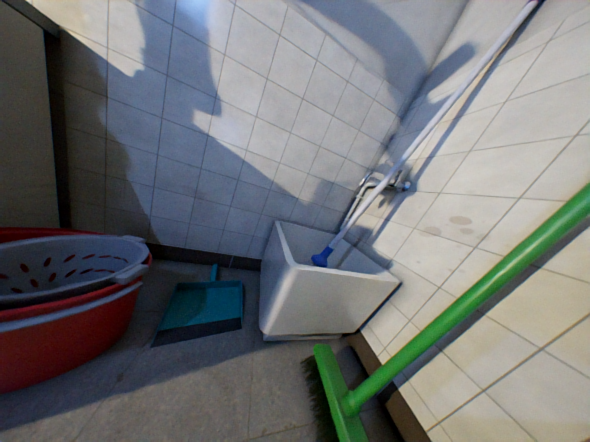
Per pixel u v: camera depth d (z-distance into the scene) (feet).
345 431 0.910
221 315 1.685
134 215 1.940
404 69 1.996
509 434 0.787
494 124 1.239
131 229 1.997
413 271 1.449
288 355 1.511
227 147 1.874
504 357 0.869
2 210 1.295
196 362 1.236
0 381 0.798
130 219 1.948
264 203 2.264
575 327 0.723
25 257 0.935
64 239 1.065
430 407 1.072
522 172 1.023
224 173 1.982
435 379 1.092
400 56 1.926
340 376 1.208
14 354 0.760
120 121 1.570
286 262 1.135
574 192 0.832
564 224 0.650
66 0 1.223
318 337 1.756
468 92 1.501
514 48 1.275
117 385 0.997
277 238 1.714
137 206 1.908
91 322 0.923
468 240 1.163
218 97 1.669
